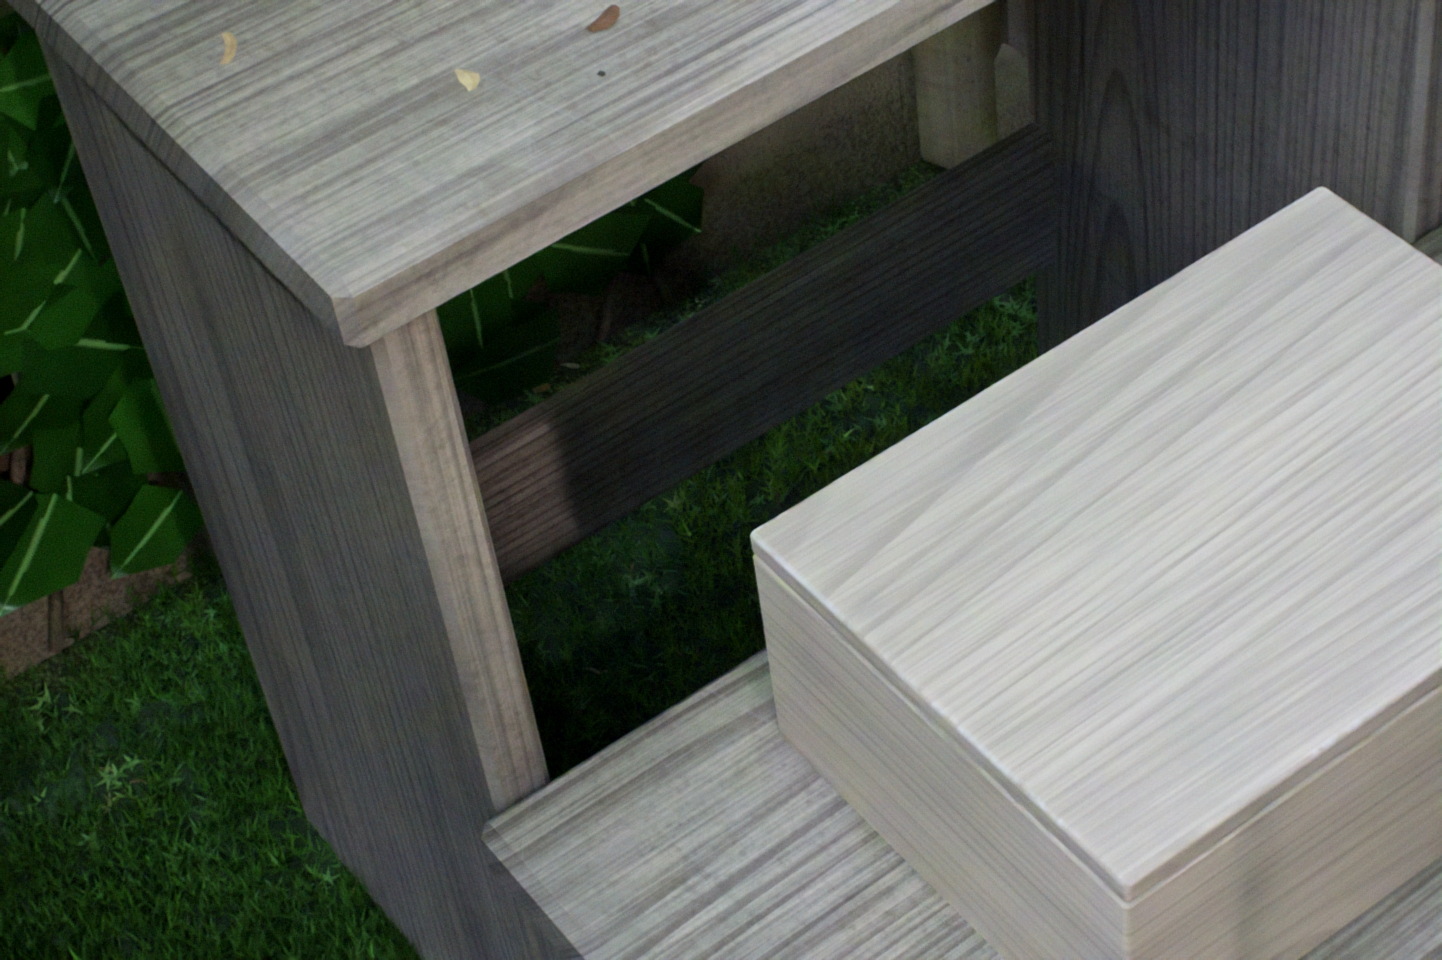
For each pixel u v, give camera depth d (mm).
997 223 1177
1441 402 818
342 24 780
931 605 786
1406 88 963
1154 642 768
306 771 1103
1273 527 792
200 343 896
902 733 790
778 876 840
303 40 777
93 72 796
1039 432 827
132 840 1152
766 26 759
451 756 890
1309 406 823
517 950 949
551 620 1213
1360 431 814
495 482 1082
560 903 842
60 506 1178
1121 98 1114
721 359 1121
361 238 717
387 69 764
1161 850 722
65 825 1155
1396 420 815
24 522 1172
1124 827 728
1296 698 750
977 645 774
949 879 816
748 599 1203
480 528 799
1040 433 827
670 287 1341
